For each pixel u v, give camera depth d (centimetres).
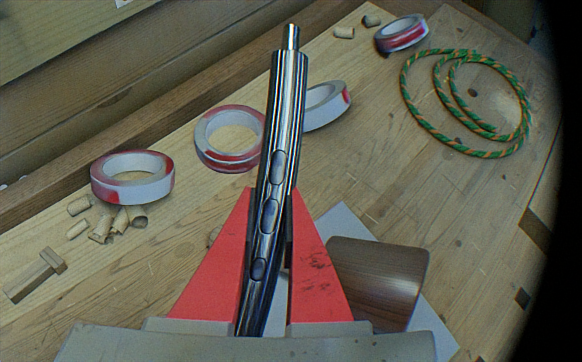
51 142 69.0
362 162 49.5
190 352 8.9
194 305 12.1
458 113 46.0
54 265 57.8
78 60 63.2
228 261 13.4
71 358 9.6
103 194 59.0
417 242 39.3
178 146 67.2
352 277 33.7
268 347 8.3
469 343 28.2
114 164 65.0
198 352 8.8
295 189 15.6
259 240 15.5
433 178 43.2
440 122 47.6
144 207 61.8
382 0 72.7
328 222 45.9
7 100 62.0
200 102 68.6
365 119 53.6
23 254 62.8
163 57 69.0
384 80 56.5
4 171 68.3
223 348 8.7
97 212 63.8
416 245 39.1
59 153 70.8
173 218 59.1
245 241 14.1
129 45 65.2
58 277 58.5
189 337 9.3
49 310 51.4
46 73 62.2
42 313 51.4
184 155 65.7
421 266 29.2
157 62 69.0
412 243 39.6
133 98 70.9
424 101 51.0
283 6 74.2
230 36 72.5
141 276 50.7
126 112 71.9
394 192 44.8
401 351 6.6
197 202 59.5
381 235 42.2
